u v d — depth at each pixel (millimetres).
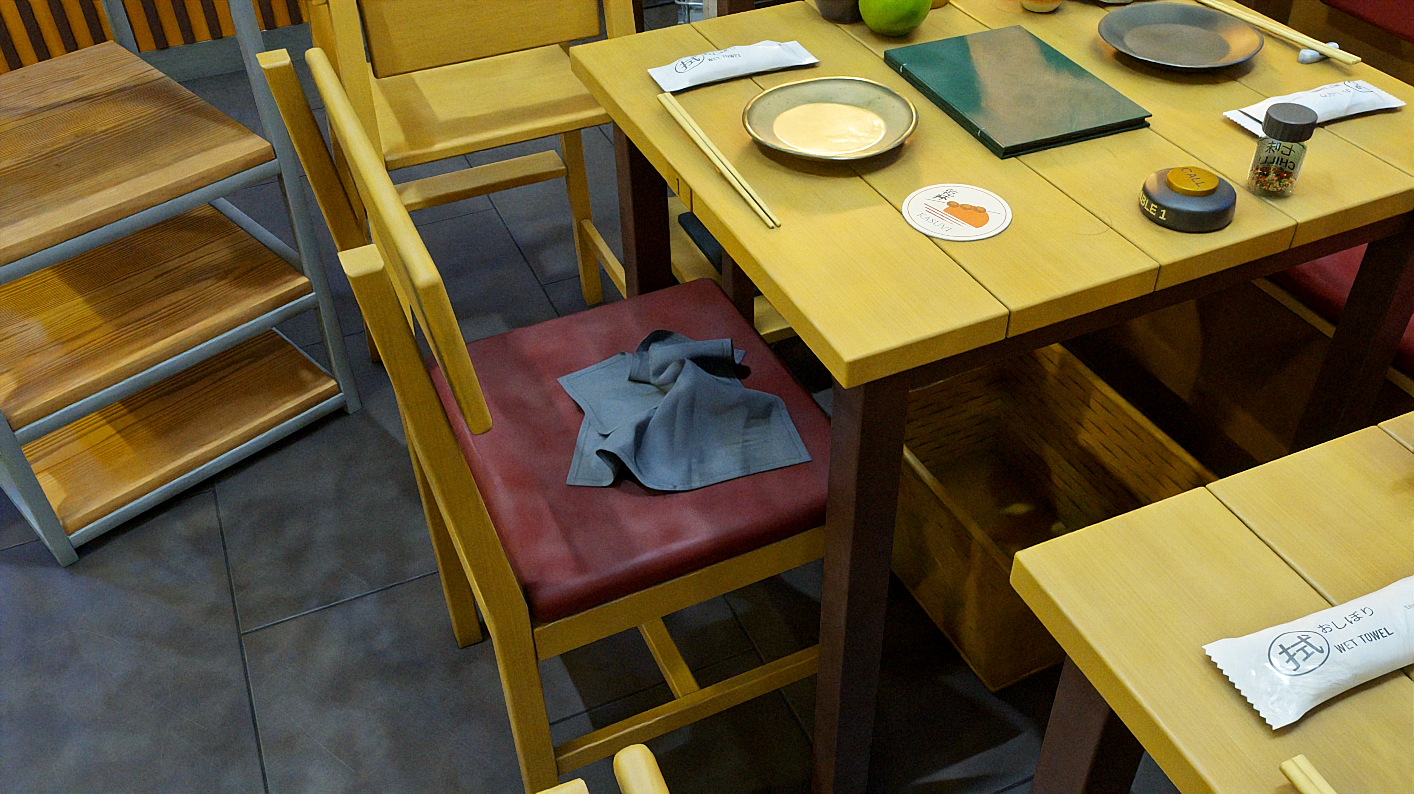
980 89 1149
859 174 1057
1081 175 1044
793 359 1991
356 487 1779
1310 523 722
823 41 1271
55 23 2686
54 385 1570
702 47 1266
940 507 1416
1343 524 721
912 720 1447
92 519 1671
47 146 1611
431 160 1494
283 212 2390
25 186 1529
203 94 2809
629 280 1432
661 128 1129
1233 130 1100
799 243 971
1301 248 1072
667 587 1092
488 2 1402
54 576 1657
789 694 1480
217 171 1565
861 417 938
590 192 2423
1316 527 719
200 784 1402
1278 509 731
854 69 1217
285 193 1658
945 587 1488
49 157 1587
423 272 788
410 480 1788
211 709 1482
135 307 1702
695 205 1051
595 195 2413
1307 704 613
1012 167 1058
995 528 1675
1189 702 626
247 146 1598
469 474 914
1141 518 728
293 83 1037
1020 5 1333
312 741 1443
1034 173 1049
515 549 1072
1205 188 965
